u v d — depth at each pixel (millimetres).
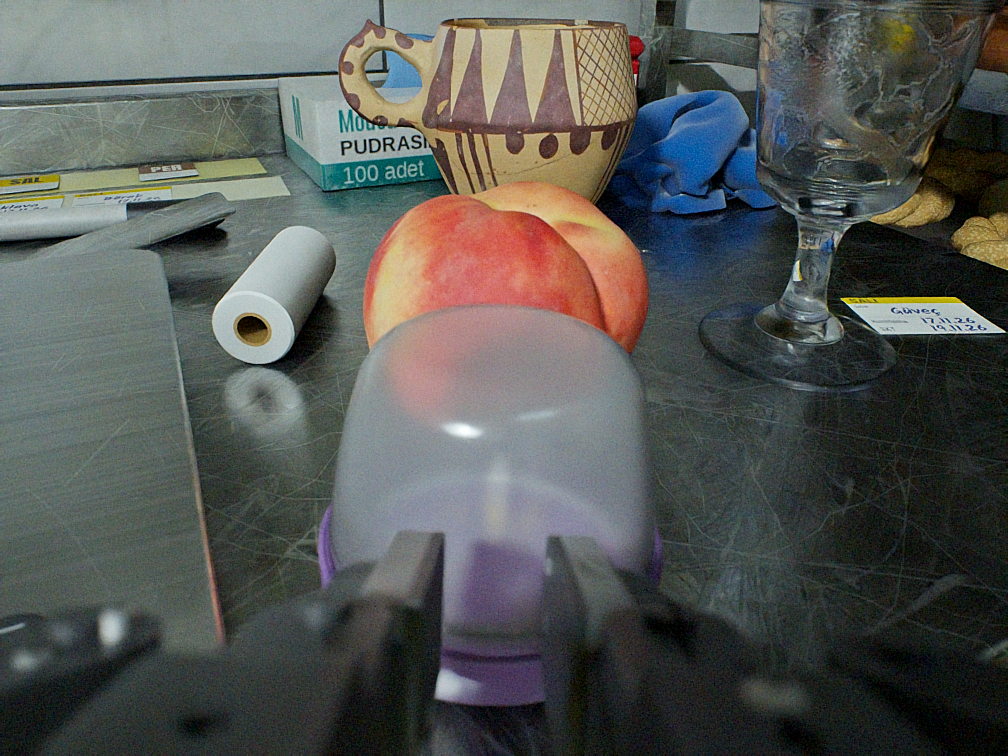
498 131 355
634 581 97
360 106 386
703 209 475
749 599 188
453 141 371
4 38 522
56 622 56
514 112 349
